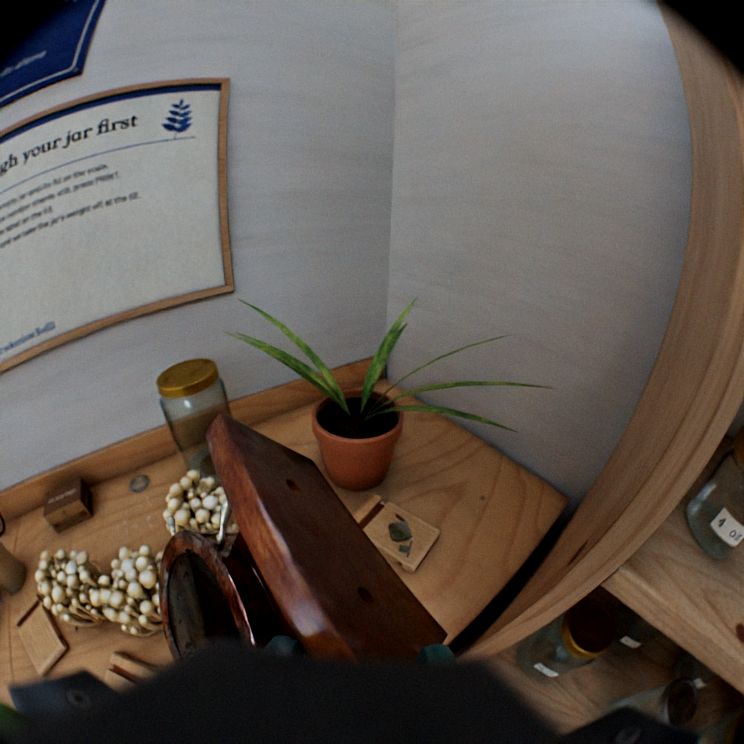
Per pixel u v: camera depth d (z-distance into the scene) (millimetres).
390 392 789
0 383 260
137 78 178
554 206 346
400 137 508
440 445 613
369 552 160
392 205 619
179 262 417
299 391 696
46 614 198
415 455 587
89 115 167
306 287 604
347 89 396
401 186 574
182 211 374
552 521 436
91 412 419
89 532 360
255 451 148
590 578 124
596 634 199
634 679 189
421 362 734
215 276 471
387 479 532
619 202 258
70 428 396
